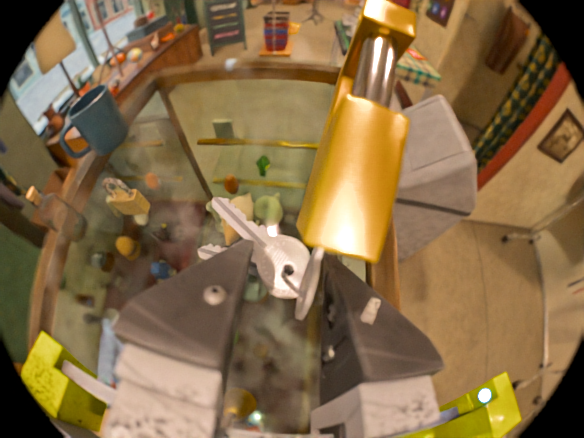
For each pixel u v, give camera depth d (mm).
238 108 1774
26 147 787
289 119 1709
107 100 221
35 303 164
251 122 1684
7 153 594
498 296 1074
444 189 565
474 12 826
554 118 428
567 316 658
